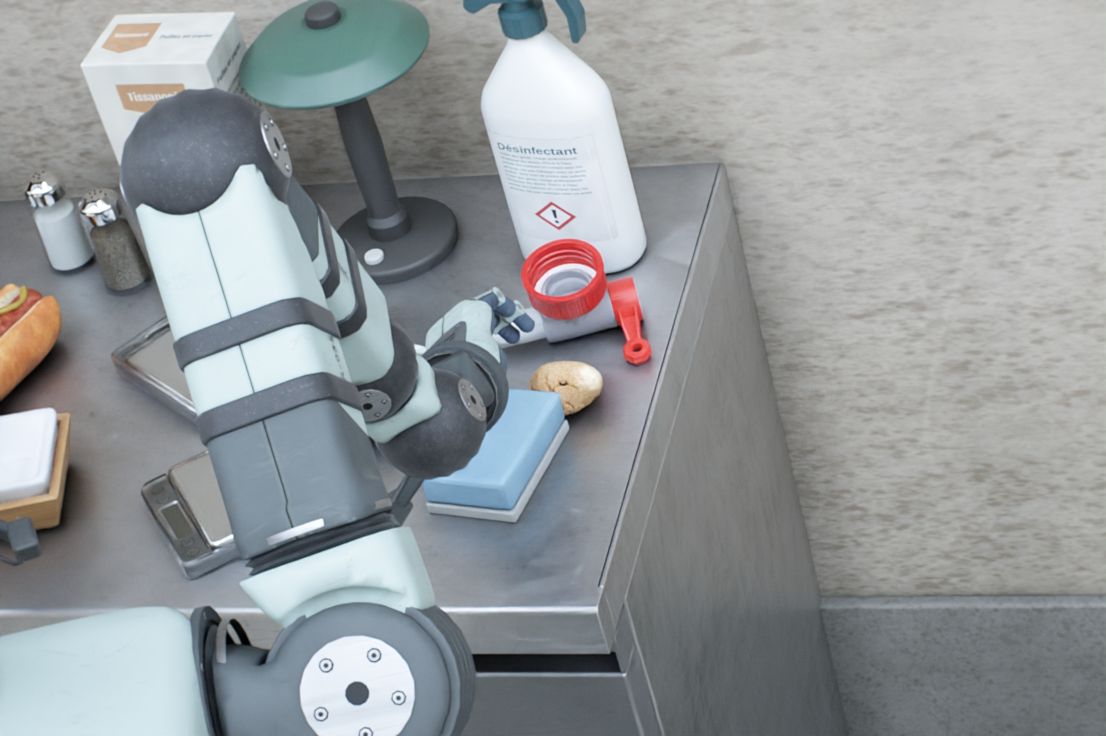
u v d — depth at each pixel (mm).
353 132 2150
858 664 2545
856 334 2313
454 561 1925
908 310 2285
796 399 2373
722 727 2164
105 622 1475
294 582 1458
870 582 2495
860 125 2176
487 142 2264
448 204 2263
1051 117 2134
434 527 1958
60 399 2171
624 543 1924
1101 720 2526
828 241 2256
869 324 2303
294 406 1475
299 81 2070
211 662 1468
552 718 1970
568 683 1943
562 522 1933
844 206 2230
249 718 1447
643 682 1966
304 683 1449
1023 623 2467
